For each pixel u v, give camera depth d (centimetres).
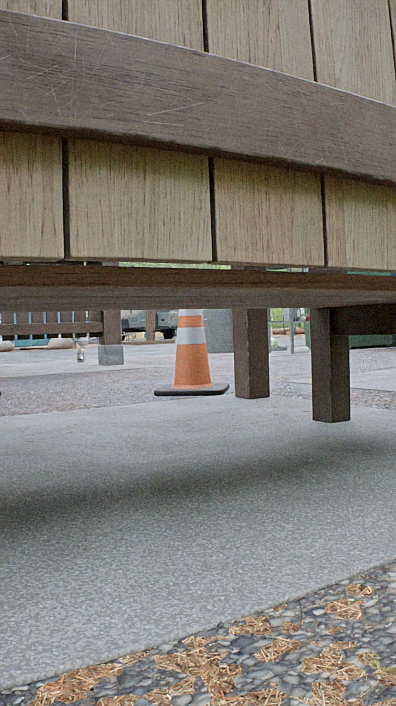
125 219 44.5
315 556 54.7
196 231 47.8
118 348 415.1
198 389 206.9
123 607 45.5
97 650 38.6
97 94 40.6
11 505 75.0
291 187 53.0
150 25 45.2
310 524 64.3
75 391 235.1
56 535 63.3
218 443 114.8
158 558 56.1
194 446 112.7
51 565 54.5
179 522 67.2
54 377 314.6
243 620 43.4
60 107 39.2
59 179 41.6
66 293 59.6
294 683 34.3
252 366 185.1
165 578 51.2
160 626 42.1
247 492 78.9
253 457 100.8
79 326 402.3
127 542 60.9
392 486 77.5
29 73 37.9
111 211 43.8
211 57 45.6
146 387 242.9
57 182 41.6
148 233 45.5
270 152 48.9
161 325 1636.6
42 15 40.4
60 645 39.2
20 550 58.5
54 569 53.5
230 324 555.7
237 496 77.2
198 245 47.9
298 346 689.8
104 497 78.6
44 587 49.4
